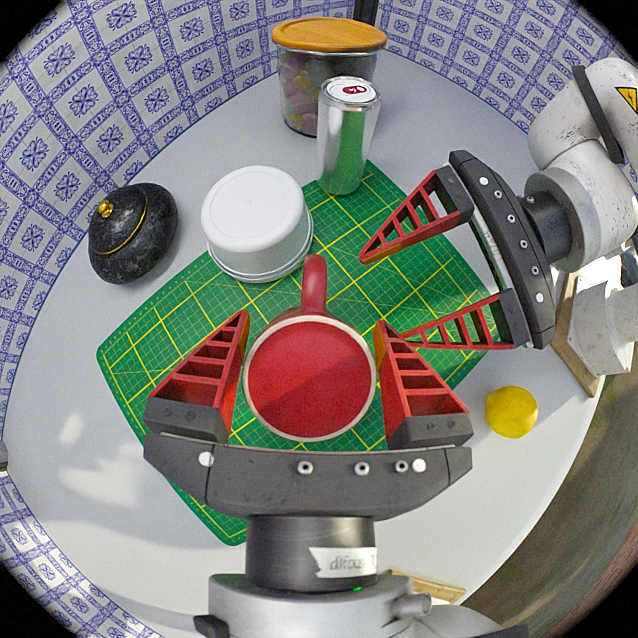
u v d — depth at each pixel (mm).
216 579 56
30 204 181
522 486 259
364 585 58
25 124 99
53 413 253
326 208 323
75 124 174
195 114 343
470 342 155
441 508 256
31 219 196
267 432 269
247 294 298
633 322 178
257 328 291
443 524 250
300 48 194
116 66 158
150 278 301
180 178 332
